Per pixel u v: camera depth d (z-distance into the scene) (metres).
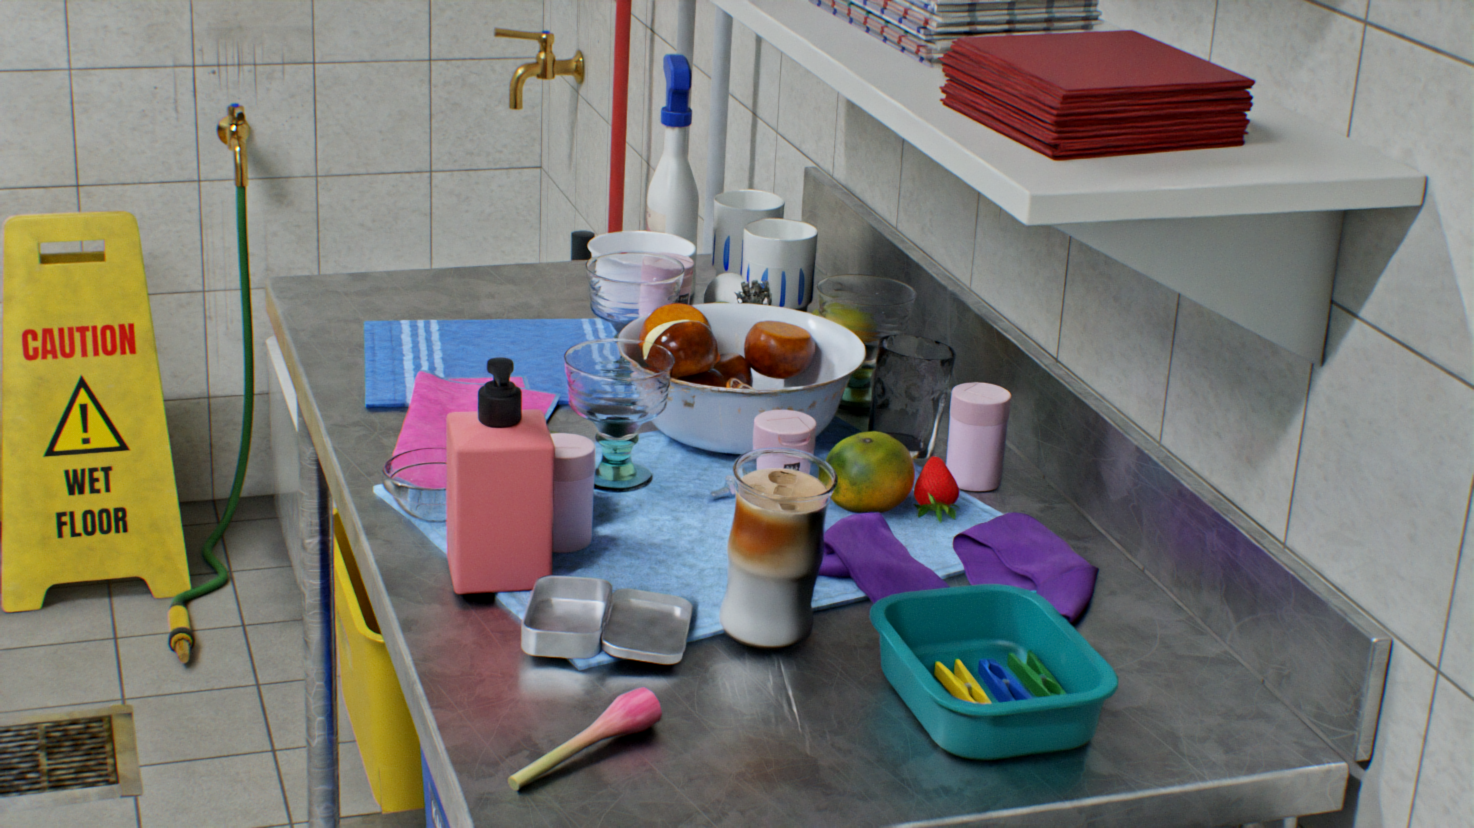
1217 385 1.759
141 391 3.609
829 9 1.859
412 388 2.149
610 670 1.657
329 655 2.588
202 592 3.666
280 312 2.344
